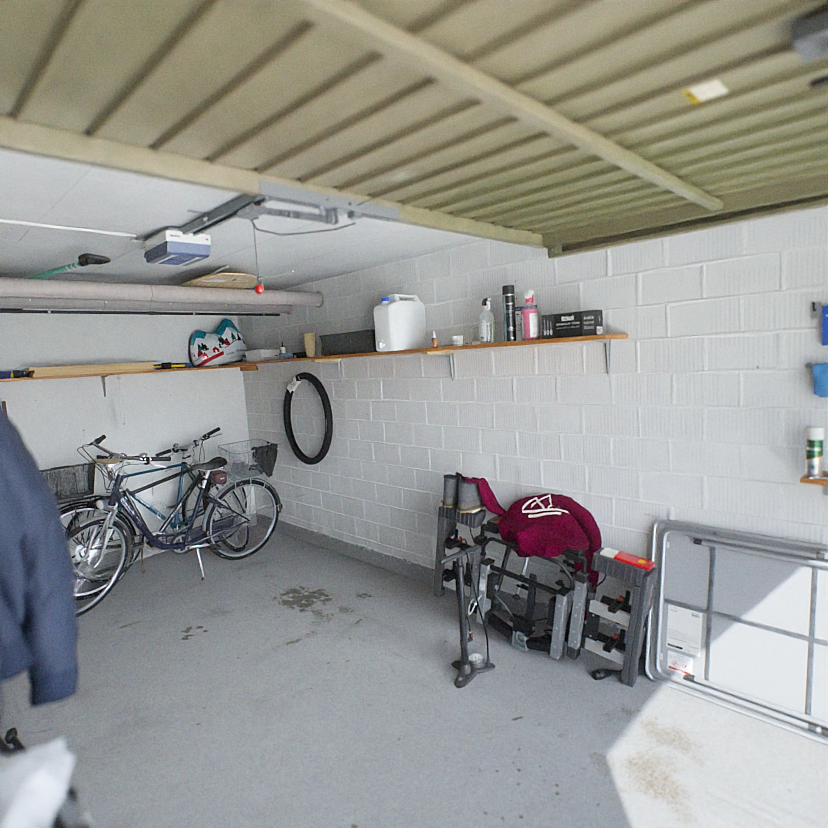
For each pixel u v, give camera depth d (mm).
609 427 2800
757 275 2265
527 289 3042
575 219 2344
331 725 2442
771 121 1365
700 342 2449
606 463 2836
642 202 2110
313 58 971
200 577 4284
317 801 2023
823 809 1856
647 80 1116
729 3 870
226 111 1162
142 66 970
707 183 1857
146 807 2045
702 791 1961
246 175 1526
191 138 1293
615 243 2443
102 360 4550
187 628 3448
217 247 2984
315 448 4709
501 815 1912
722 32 945
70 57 930
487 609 3037
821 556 2179
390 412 3972
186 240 2500
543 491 3128
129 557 4033
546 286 2957
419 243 3207
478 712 2468
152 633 3410
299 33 876
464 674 2732
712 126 1339
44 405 4268
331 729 2415
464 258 3328
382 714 2496
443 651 2995
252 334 5232
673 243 2480
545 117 1171
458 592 2704
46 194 1961
